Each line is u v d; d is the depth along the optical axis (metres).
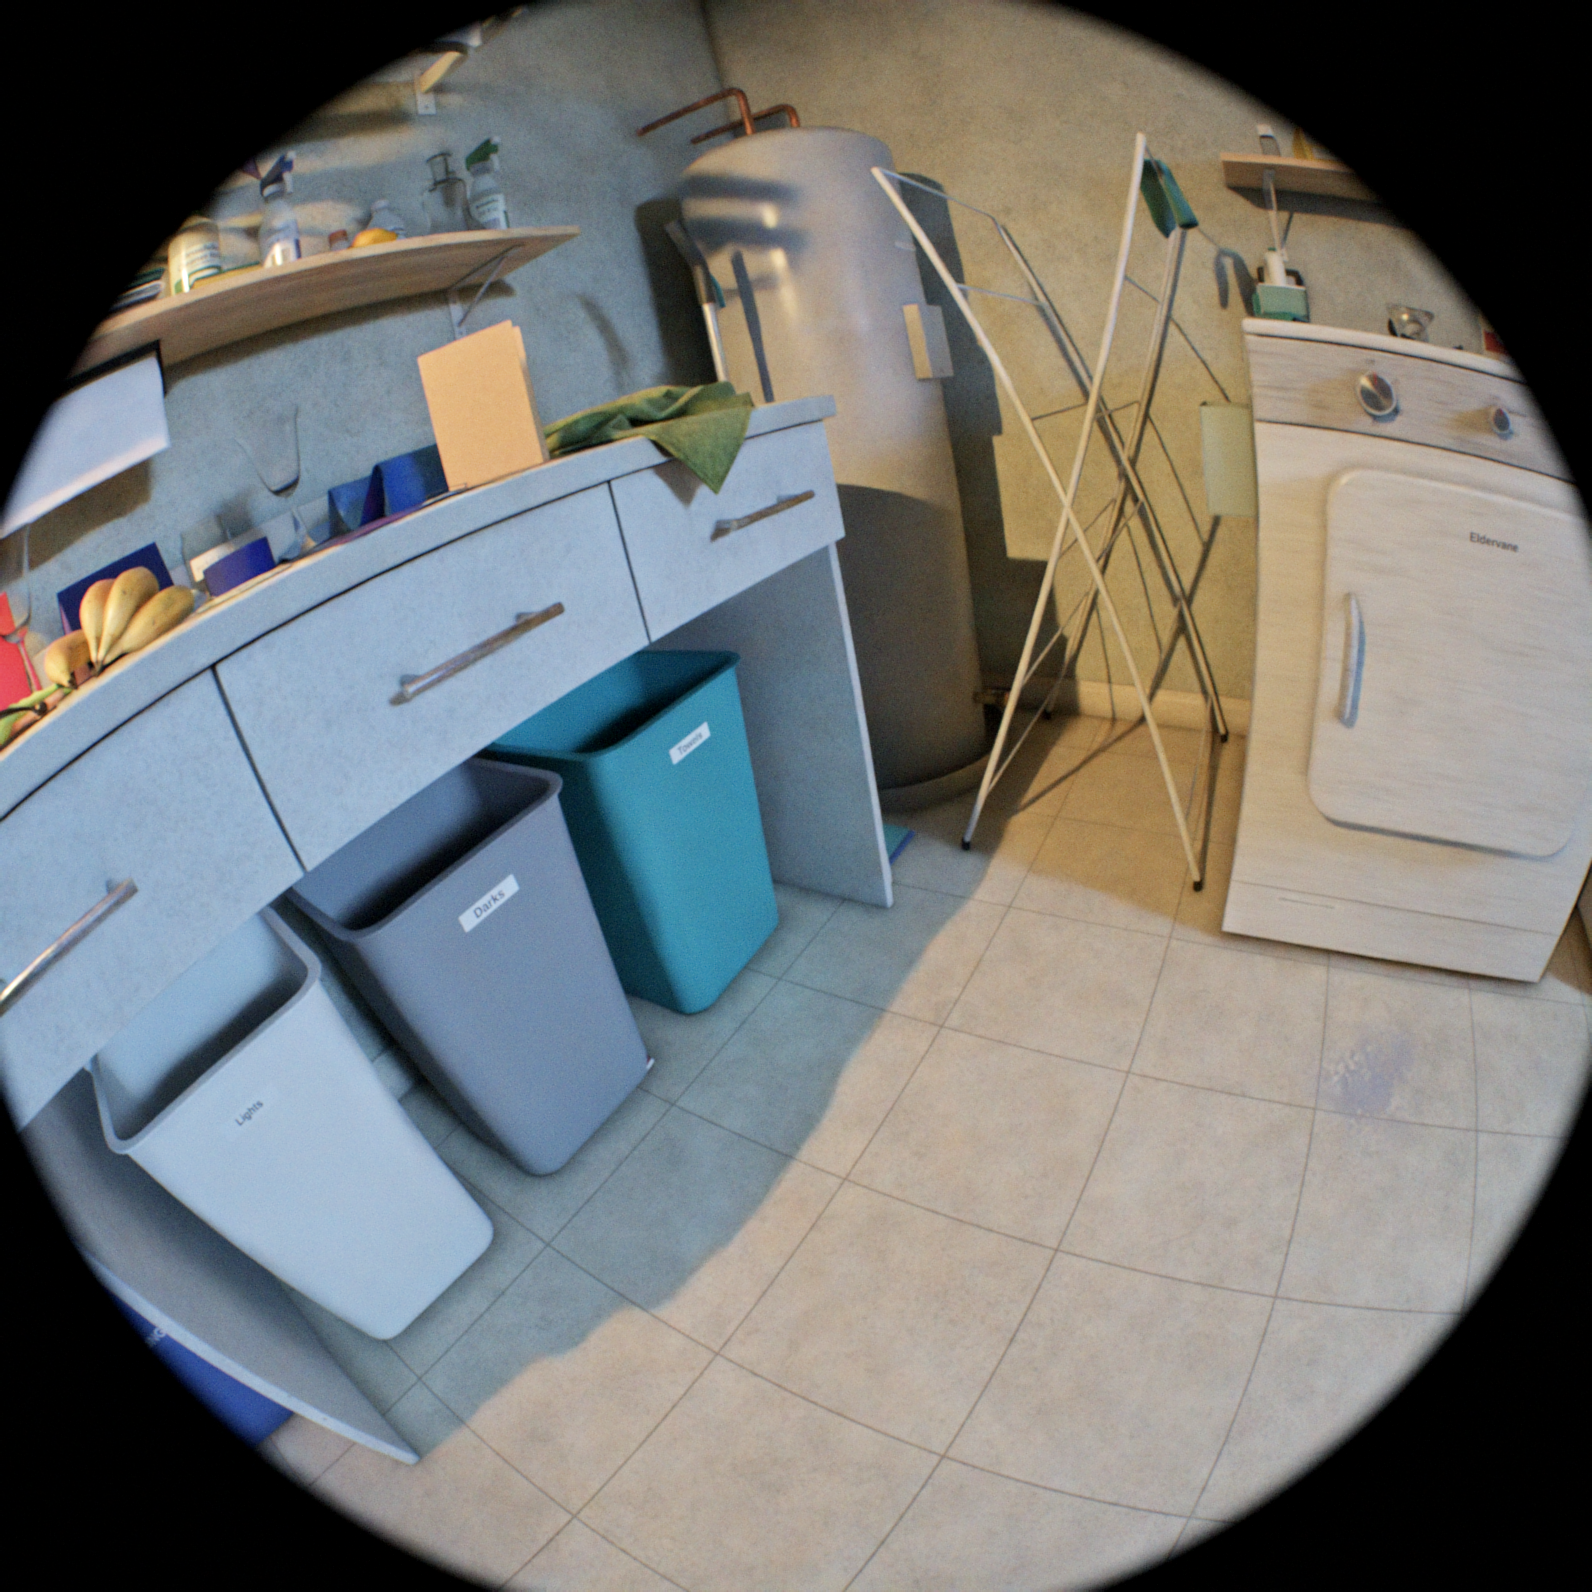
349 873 0.938
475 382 0.589
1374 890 0.929
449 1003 0.817
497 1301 0.816
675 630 1.330
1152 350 1.272
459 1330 0.771
